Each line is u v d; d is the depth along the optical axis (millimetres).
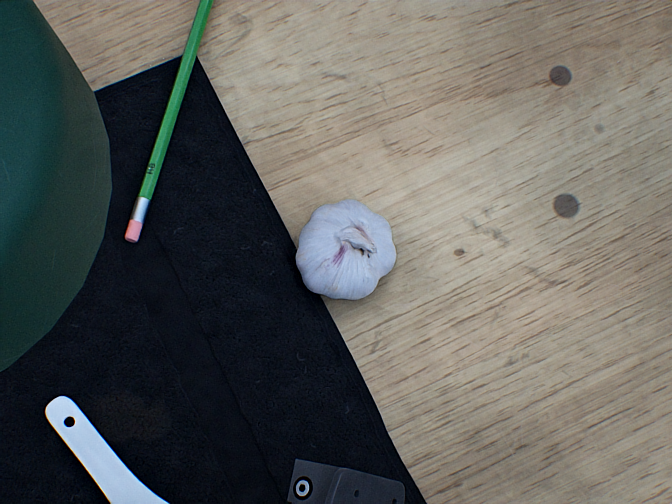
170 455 628
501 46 704
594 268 670
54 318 326
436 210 675
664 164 689
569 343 658
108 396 635
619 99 698
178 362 641
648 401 651
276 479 627
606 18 712
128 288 651
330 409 638
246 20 701
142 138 674
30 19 299
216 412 635
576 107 696
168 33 697
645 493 638
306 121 686
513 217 676
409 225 672
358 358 651
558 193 681
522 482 637
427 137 687
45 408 631
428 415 644
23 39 294
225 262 657
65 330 643
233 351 644
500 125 691
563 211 678
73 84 312
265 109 687
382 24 705
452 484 635
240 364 642
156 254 656
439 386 648
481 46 703
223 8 703
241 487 625
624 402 650
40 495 619
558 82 699
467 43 704
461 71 699
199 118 679
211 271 655
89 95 335
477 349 655
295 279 656
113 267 653
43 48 298
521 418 646
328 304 658
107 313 647
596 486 638
